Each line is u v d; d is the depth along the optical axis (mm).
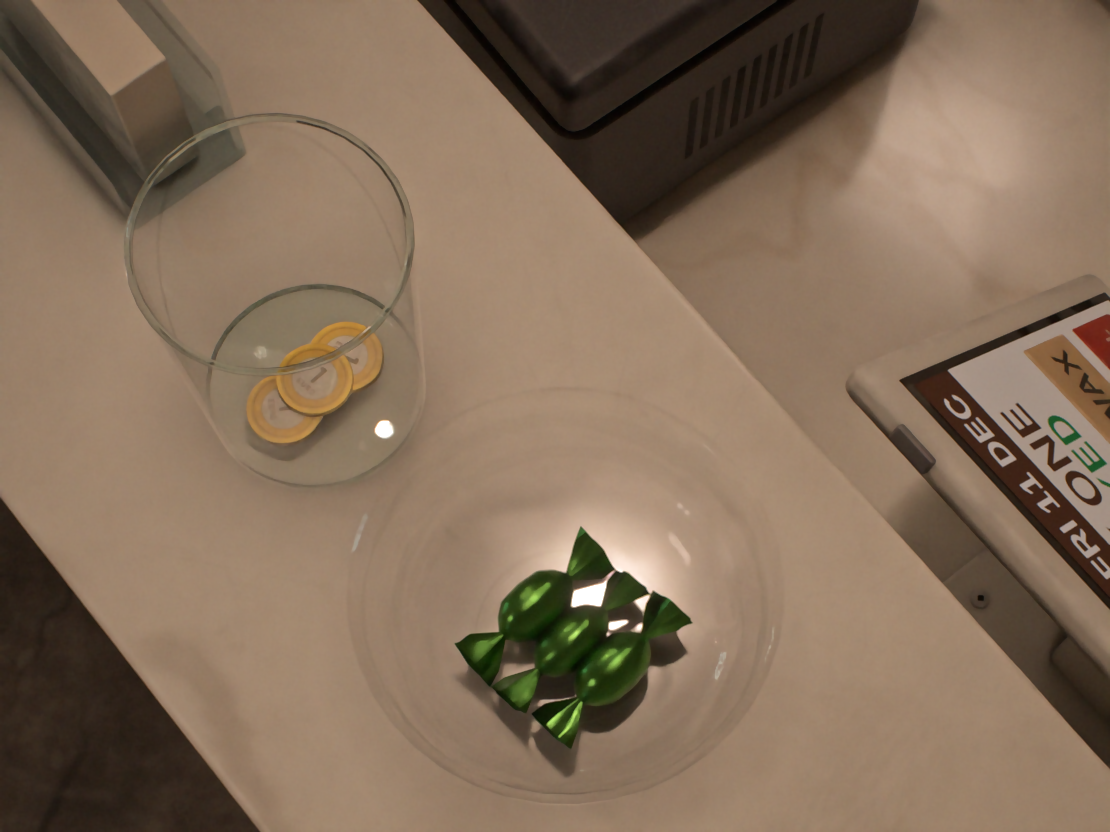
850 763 567
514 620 559
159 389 596
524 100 741
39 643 1711
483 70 761
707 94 770
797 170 842
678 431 594
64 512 585
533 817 561
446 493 588
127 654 574
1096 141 847
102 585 579
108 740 1688
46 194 613
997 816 563
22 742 1687
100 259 607
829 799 564
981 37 861
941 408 659
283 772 564
